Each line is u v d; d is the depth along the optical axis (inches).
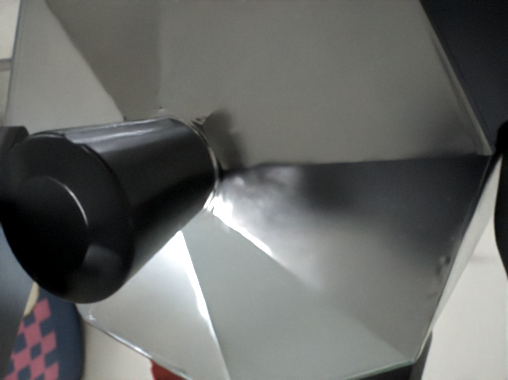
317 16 4.34
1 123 14.37
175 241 4.95
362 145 4.40
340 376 5.03
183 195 4.29
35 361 13.73
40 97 5.43
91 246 3.86
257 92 4.49
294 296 4.83
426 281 4.58
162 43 4.68
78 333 14.65
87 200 3.81
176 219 4.26
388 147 4.37
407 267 4.57
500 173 5.06
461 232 4.43
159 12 4.69
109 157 3.85
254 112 4.52
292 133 4.48
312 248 4.66
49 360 14.05
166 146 4.29
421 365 7.77
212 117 4.58
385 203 4.47
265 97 4.49
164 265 5.12
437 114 4.27
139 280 5.34
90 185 3.80
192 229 4.84
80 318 14.74
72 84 5.16
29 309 13.57
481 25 5.18
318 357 5.01
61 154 3.85
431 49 4.23
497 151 4.52
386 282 4.64
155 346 5.63
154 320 5.47
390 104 4.33
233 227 4.73
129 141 4.09
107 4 4.92
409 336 4.73
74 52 5.09
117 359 14.59
